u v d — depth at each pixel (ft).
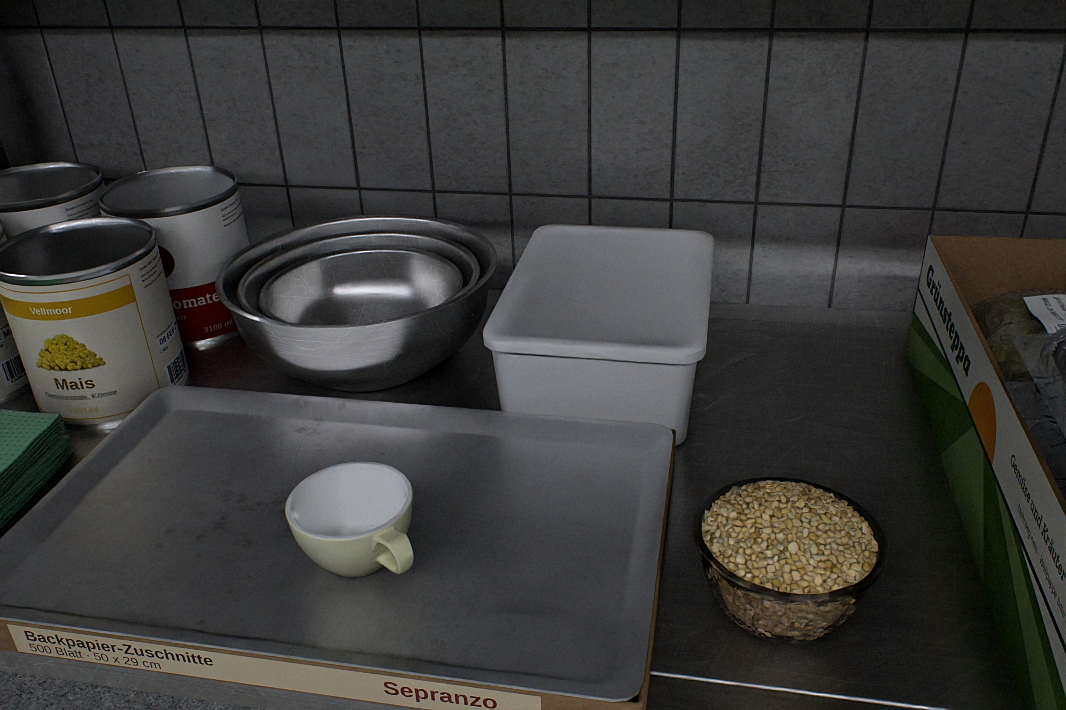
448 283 3.556
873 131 3.575
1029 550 2.097
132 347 3.112
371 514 2.532
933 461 2.876
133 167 4.277
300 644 2.206
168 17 3.892
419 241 3.706
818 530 2.177
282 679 2.159
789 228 3.826
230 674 2.186
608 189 3.892
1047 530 2.000
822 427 3.056
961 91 3.446
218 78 3.984
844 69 3.485
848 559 2.161
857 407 3.153
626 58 3.618
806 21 3.429
